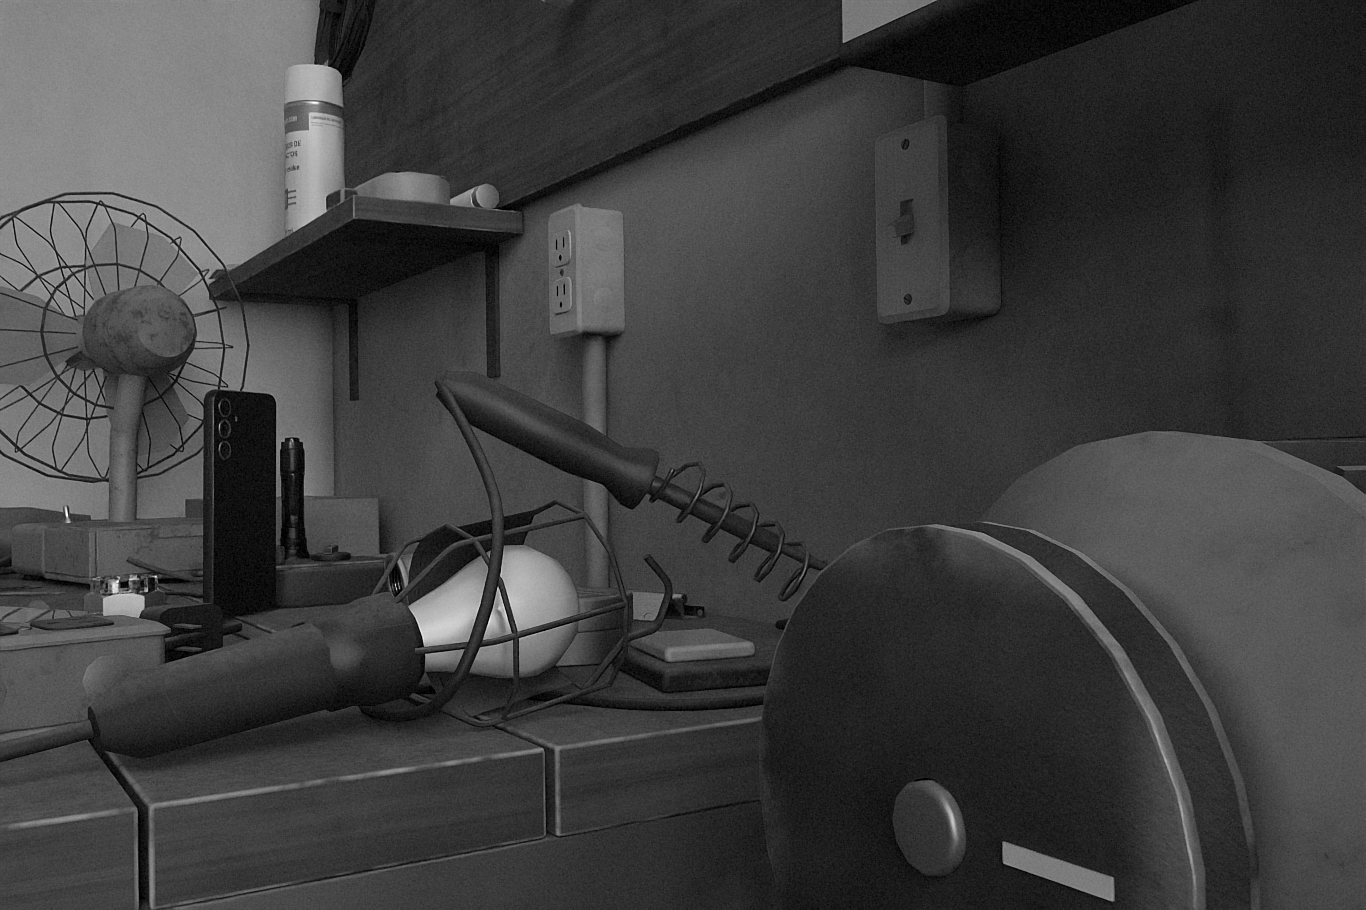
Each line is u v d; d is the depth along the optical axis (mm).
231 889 431
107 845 410
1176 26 598
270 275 1446
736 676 613
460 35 1304
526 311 1216
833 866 283
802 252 846
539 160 1147
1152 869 211
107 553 1186
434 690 613
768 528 881
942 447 734
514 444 624
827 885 285
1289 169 551
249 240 1699
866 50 486
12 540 1306
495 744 500
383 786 459
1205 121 586
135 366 1276
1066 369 656
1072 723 225
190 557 1244
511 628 509
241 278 1490
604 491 1058
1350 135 527
